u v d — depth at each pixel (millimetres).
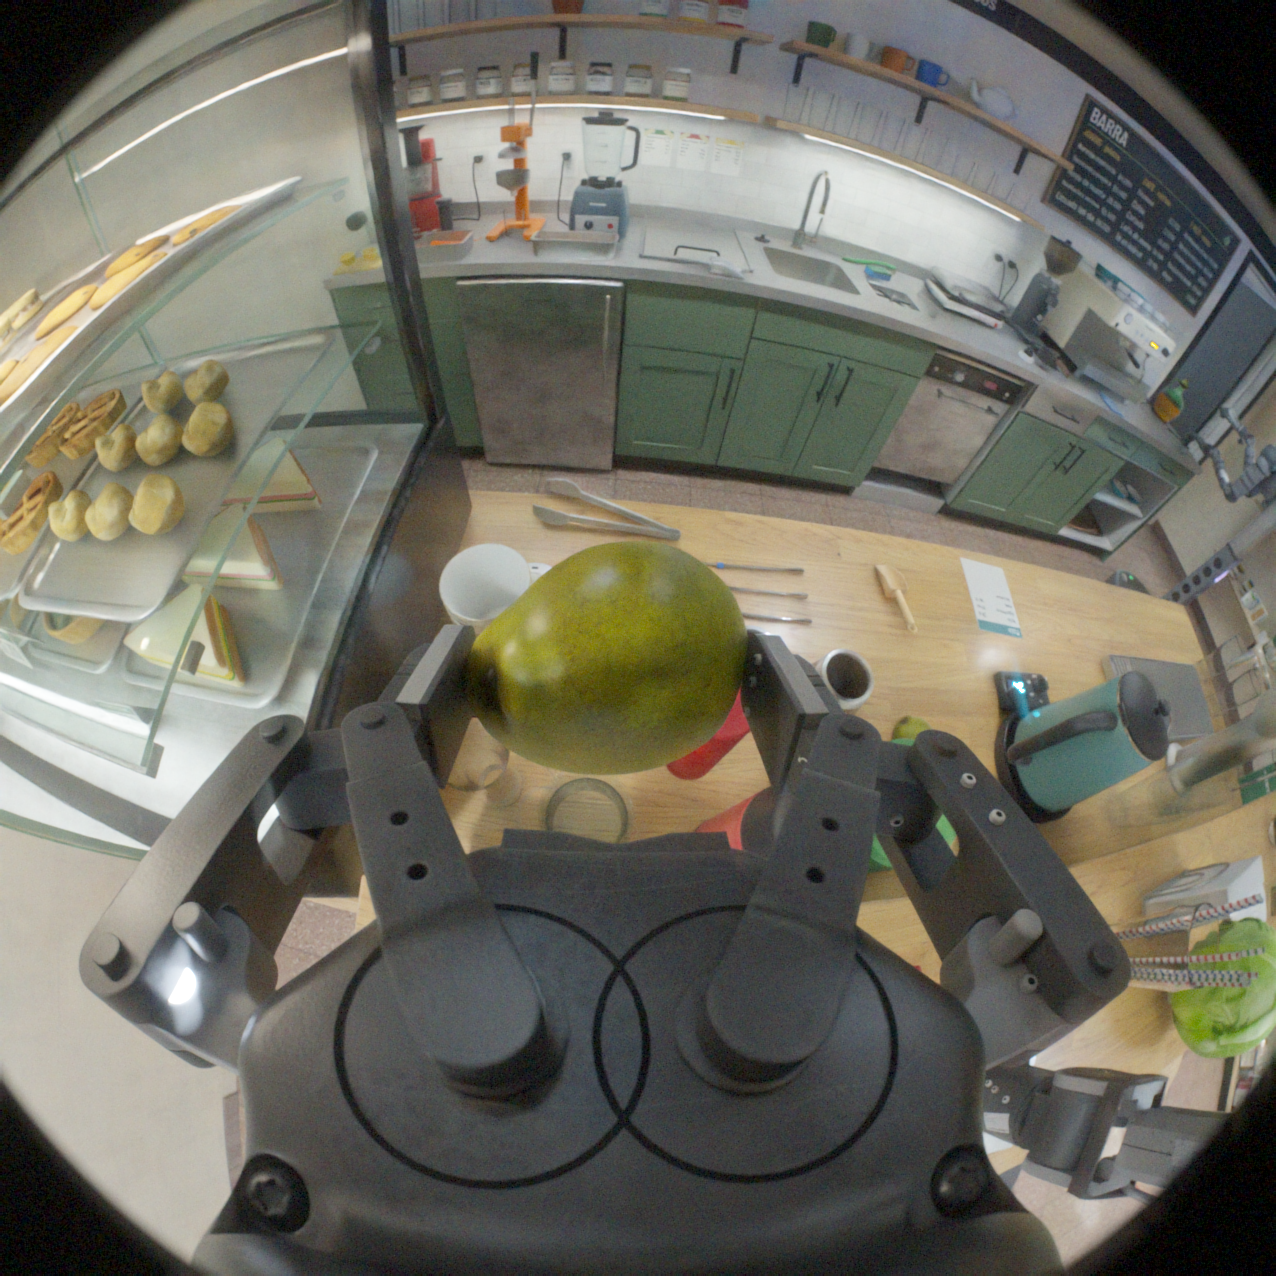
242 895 52
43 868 433
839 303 1244
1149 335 1062
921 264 1505
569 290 1278
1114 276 1061
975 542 2042
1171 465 1409
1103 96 523
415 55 857
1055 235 1172
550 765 113
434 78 957
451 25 689
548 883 55
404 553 469
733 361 1508
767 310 1323
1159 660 669
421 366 444
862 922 345
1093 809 541
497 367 1531
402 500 456
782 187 1345
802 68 901
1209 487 1868
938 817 80
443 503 565
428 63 897
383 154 247
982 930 52
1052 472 1674
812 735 90
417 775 62
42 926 387
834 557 721
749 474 2047
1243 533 1039
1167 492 1590
